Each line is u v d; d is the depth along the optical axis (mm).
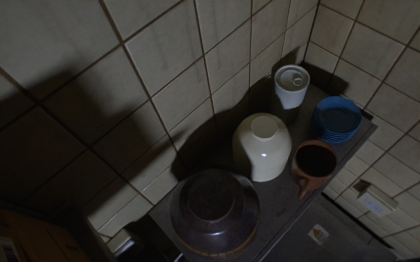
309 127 668
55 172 341
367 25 529
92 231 380
